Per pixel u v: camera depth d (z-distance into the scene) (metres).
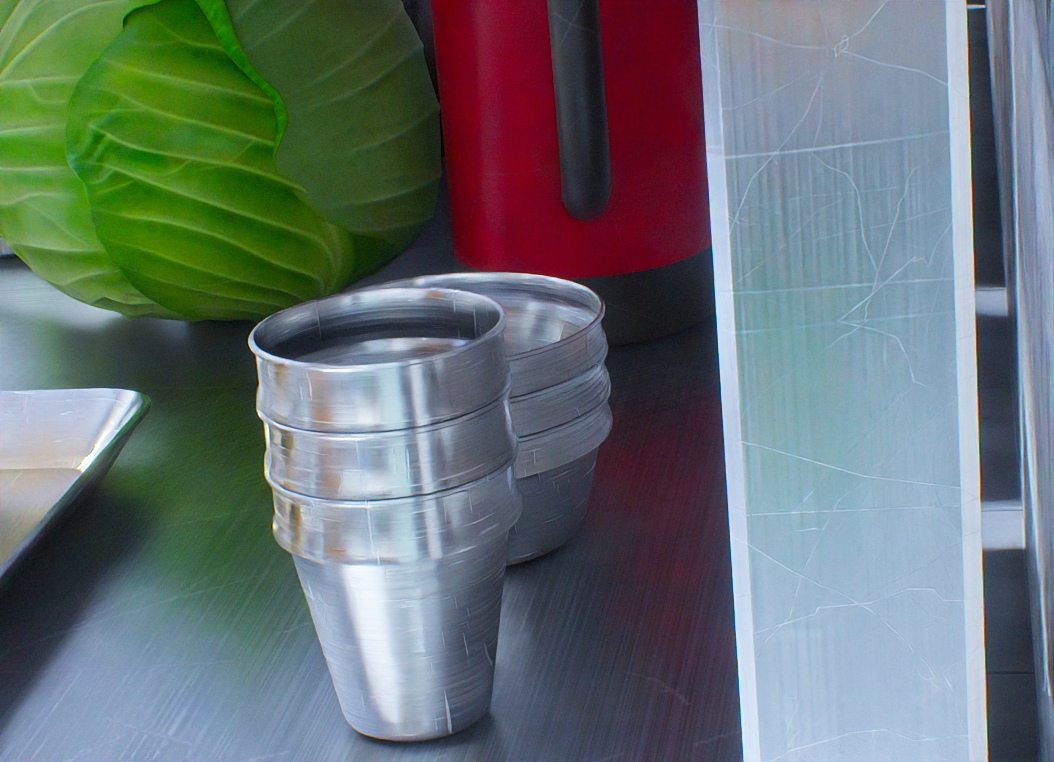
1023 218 1.898
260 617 0.762
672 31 0.956
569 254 0.966
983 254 3.029
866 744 0.420
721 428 0.886
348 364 0.626
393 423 0.631
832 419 0.403
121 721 0.702
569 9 0.892
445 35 0.968
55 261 1.002
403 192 1.010
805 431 0.405
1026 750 1.837
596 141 0.908
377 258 1.021
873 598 0.412
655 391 0.929
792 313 0.399
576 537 0.802
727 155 0.392
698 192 0.984
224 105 0.961
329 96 0.977
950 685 0.415
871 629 0.414
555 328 0.824
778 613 0.415
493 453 0.650
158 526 0.840
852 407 0.402
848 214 0.392
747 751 0.427
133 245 0.975
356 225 0.996
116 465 0.900
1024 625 2.038
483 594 0.663
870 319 0.397
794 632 0.416
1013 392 2.561
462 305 0.679
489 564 0.661
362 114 0.987
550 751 0.664
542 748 0.666
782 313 0.399
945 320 0.395
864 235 0.393
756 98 0.388
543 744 0.668
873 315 0.397
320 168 0.977
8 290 1.130
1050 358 1.347
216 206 0.966
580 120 0.904
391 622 0.654
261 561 0.804
